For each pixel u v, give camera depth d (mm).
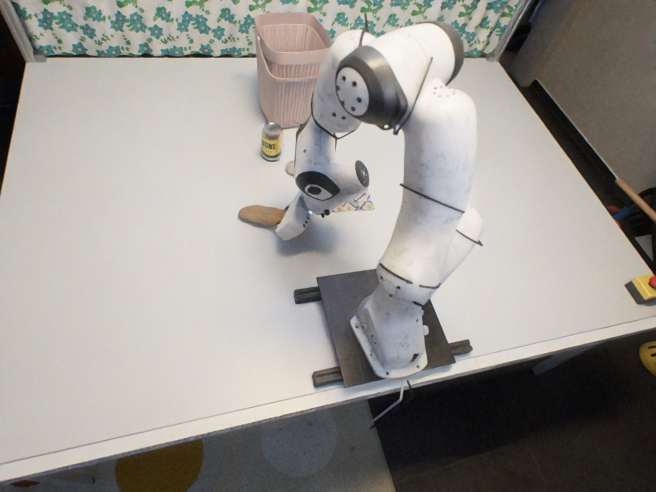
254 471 1499
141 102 1387
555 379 1901
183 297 1040
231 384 946
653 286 1229
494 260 1270
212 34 1514
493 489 1604
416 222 681
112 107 1353
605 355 2015
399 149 1473
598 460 1732
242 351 991
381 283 738
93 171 1203
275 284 1102
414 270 693
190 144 1322
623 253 1377
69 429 846
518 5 1716
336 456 1571
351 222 1258
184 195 1210
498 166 1512
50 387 882
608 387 1924
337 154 1408
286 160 1353
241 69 1570
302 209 1093
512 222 1370
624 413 1866
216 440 1533
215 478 1468
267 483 1486
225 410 914
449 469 1617
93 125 1298
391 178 1388
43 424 843
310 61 1210
